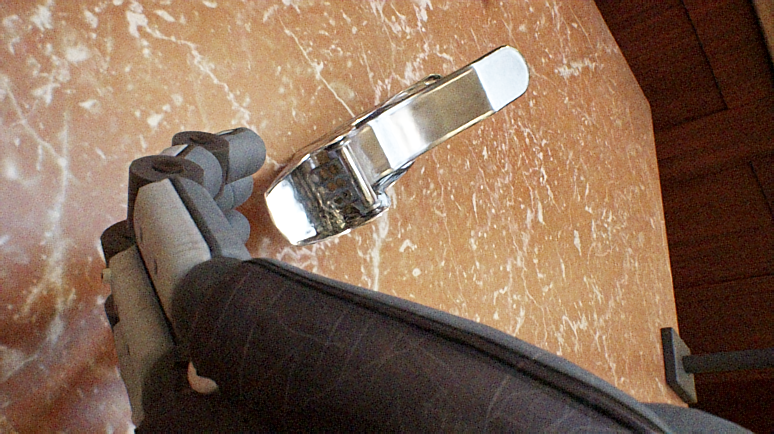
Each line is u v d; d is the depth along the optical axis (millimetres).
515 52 249
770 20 780
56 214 152
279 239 212
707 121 978
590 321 438
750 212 1164
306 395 57
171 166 92
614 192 580
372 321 59
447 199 315
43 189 151
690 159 1060
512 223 373
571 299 419
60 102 161
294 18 251
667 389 552
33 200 149
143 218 82
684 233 1258
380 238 259
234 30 221
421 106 233
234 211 151
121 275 95
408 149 231
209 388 64
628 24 857
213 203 86
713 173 1089
